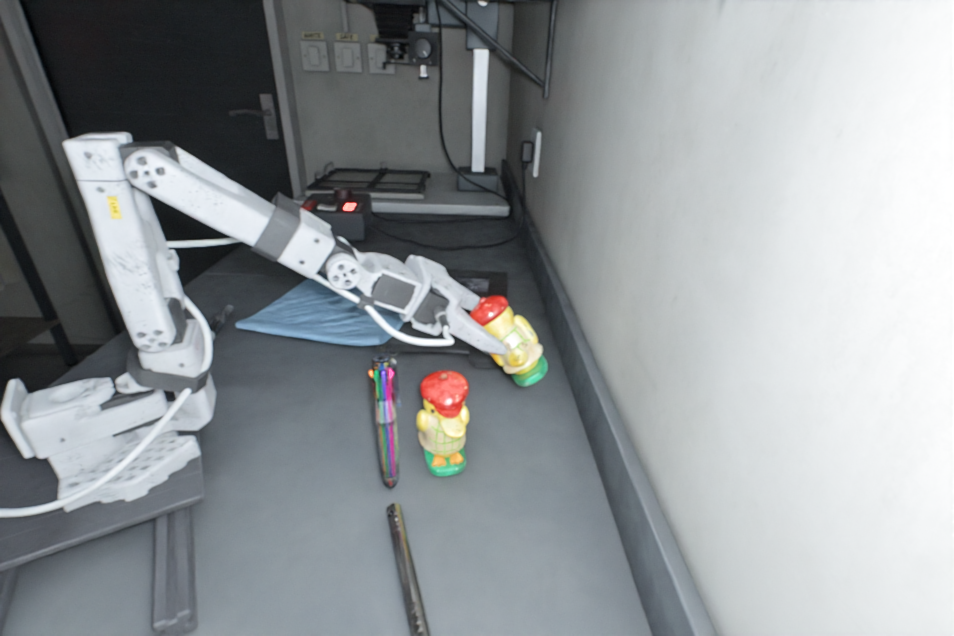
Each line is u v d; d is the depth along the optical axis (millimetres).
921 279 142
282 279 781
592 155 516
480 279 804
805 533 187
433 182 1421
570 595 318
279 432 451
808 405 187
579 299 562
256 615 299
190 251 1887
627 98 406
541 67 891
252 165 1736
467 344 613
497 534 359
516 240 1018
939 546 135
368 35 1497
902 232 148
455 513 374
